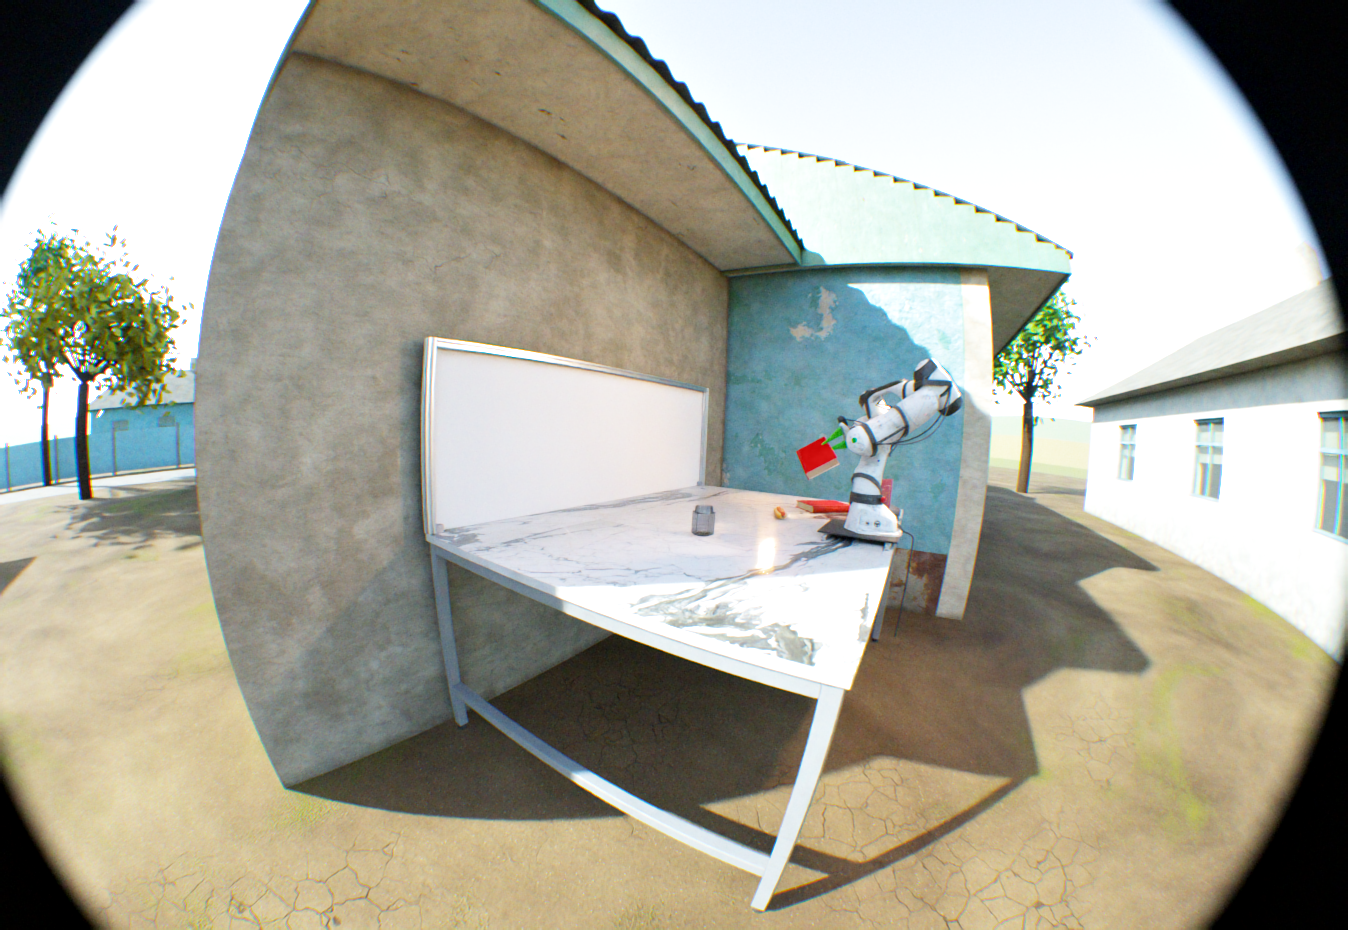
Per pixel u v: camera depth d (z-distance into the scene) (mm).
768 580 1021
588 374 1865
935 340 2344
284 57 496
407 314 1182
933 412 1234
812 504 1980
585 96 1123
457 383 1341
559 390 1736
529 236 1531
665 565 1123
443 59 810
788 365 2945
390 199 1021
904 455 2559
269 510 891
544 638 1889
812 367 2849
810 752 631
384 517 1214
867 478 1421
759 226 2182
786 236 2366
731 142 1574
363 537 1155
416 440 1287
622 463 2142
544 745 1121
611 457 2066
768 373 3037
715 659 727
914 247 2215
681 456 2608
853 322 2641
